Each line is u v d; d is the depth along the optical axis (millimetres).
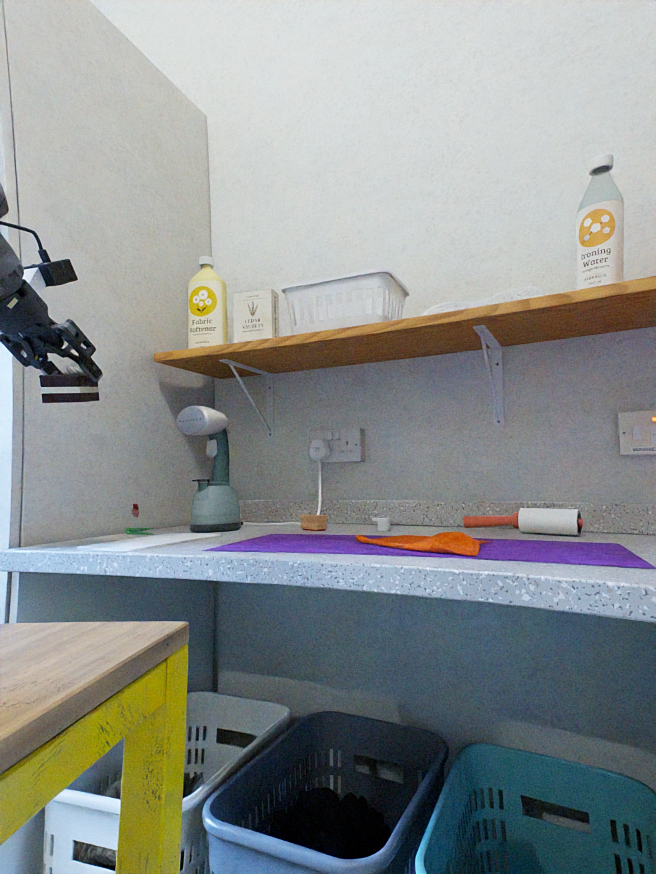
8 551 1065
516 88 1326
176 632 417
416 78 1428
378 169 1460
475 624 1305
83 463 1238
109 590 1266
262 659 1543
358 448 1410
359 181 1481
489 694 1288
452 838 988
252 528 1355
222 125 1675
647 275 1195
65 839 1044
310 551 890
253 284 1611
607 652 1195
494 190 1333
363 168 1478
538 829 1114
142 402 1396
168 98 1554
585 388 1230
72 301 1236
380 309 1370
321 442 1425
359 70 1495
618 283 970
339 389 1480
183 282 1555
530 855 1116
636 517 1165
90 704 320
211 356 1345
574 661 1219
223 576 865
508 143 1326
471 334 1181
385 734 1242
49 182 1212
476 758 1149
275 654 1527
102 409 1288
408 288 1410
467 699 1308
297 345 1242
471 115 1366
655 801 1009
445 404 1356
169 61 1763
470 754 1143
